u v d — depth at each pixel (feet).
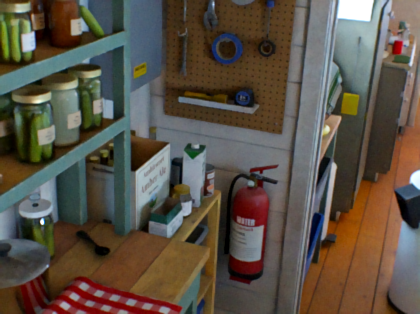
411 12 16.571
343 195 12.455
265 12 7.169
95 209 6.551
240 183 8.186
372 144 14.385
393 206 13.521
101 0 6.205
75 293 5.197
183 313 5.745
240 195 7.711
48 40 5.100
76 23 4.848
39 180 4.477
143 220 6.628
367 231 12.406
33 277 4.741
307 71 7.260
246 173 8.102
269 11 7.058
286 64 7.305
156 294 5.337
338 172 12.315
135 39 6.732
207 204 7.254
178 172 7.445
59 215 6.433
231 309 8.993
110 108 7.171
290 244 8.185
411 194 9.087
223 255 8.700
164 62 7.938
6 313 4.720
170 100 8.023
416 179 9.416
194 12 7.474
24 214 5.449
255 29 7.284
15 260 4.838
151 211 6.362
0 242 5.113
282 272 8.386
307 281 10.635
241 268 7.993
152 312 5.042
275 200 8.094
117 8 5.344
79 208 6.304
